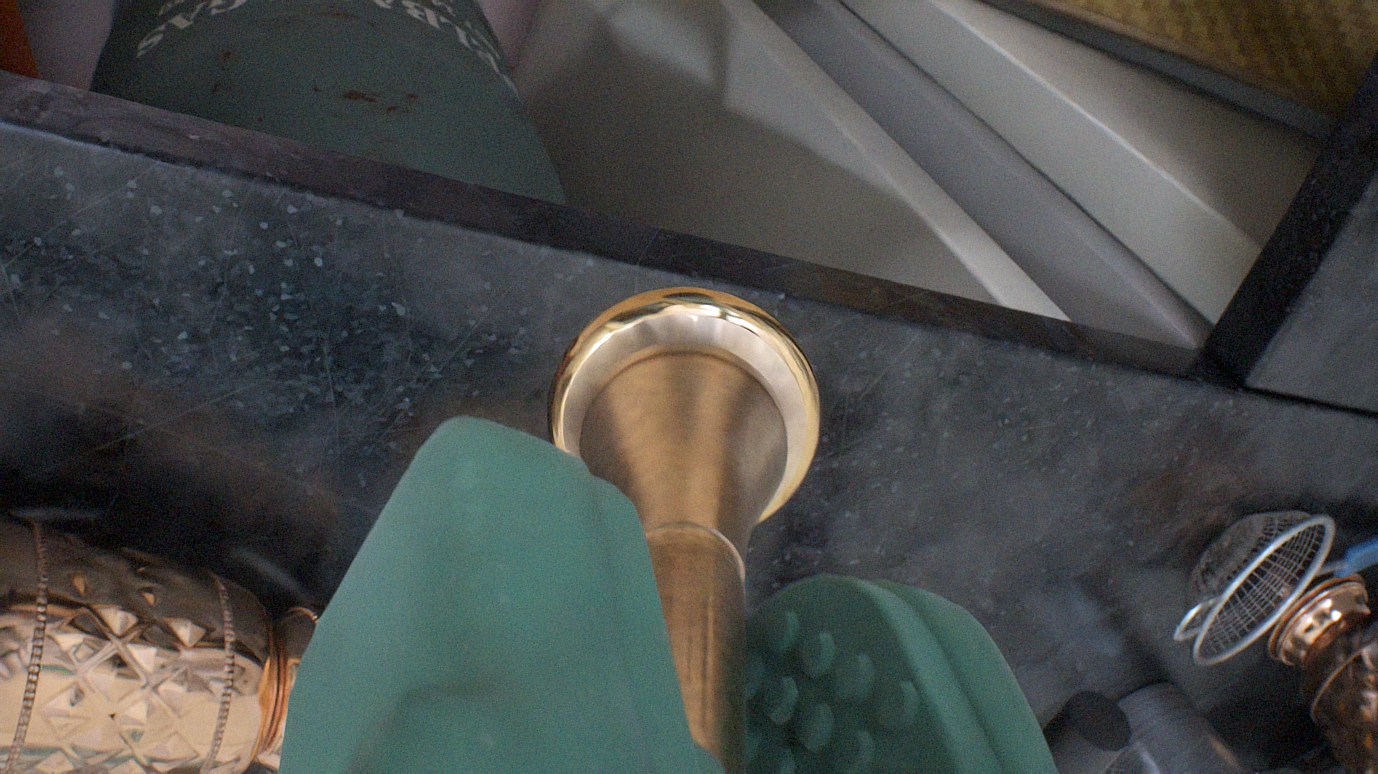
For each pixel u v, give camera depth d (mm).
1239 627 487
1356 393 426
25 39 491
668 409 95
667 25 881
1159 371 394
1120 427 398
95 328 296
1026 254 535
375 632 60
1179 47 782
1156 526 432
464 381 327
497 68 739
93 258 287
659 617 55
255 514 334
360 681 59
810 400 105
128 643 277
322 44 630
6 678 254
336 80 624
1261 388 409
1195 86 851
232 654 294
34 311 290
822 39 749
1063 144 568
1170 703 477
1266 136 765
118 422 310
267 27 638
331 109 617
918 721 60
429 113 639
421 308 313
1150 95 703
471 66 682
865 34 731
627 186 882
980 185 577
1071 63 686
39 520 320
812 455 106
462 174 641
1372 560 459
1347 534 474
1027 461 394
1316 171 398
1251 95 865
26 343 294
